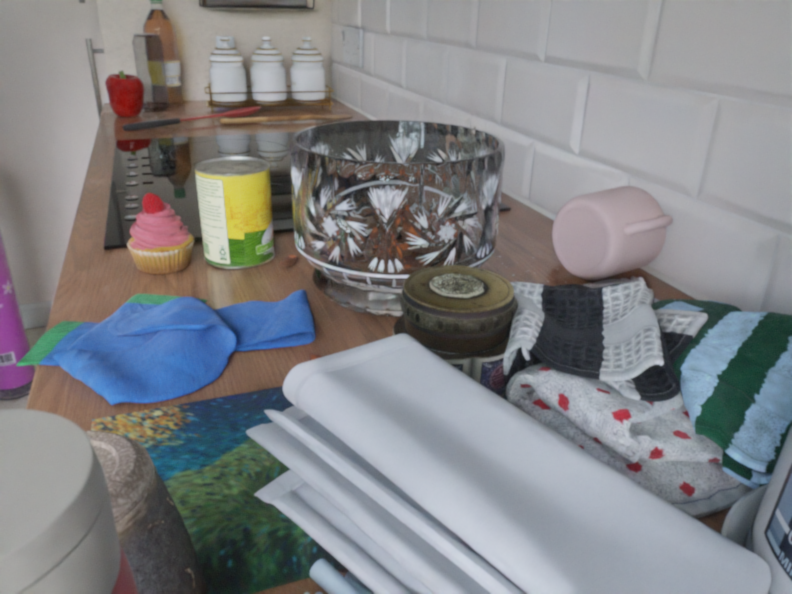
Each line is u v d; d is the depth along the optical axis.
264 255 0.688
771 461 0.364
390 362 0.378
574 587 0.247
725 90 0.583
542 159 0.870
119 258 0.698
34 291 2.387
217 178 0.635
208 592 0.312
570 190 0.819
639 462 0.384
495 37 0.945
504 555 0.260
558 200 0.847
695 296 0.640
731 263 0.598
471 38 1.015
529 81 0.875
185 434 0.422
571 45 0.780
